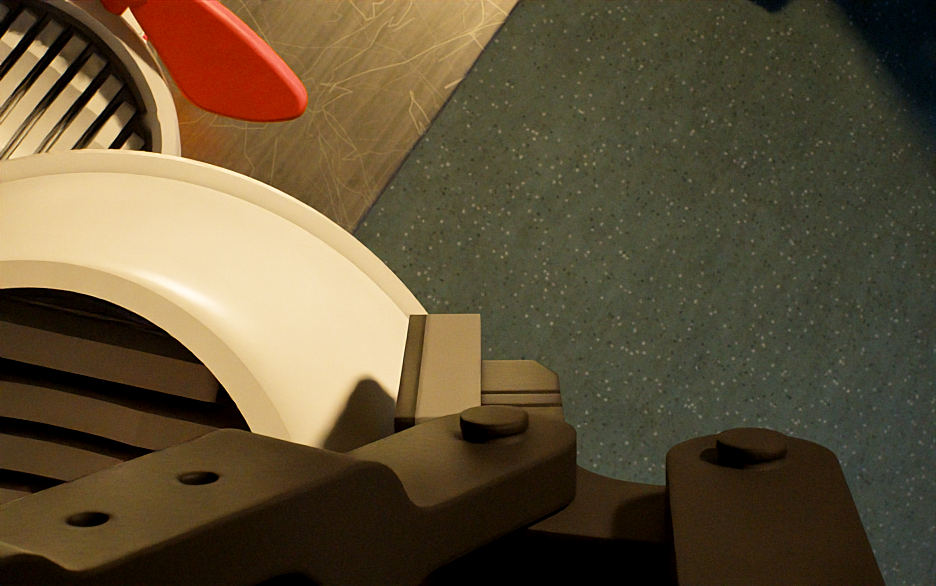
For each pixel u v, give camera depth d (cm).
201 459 11.7
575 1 149.6
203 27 40.2
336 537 11.5
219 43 40.4
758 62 156.1
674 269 152.6
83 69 41.6
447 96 46.8
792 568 11.1
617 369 150.5
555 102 148.8
